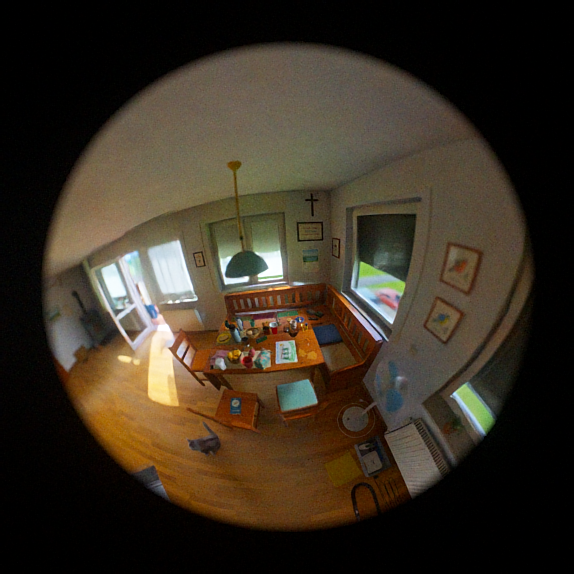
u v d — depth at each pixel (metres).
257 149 0.624
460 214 0.324
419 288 0.720
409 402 0.661
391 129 0.304
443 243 0.484
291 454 0.772
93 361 1.039
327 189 1.703
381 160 0.658
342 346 1.624
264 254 2.273
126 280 1.901
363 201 1.163
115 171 0.231
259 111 0.292
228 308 2.340
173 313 2.241
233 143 0.507
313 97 0.218
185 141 0.350
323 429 1.009
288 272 2.403
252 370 1.140
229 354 1.154
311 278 2.448
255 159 0.758
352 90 0.149
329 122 0.371
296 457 0.738
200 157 0.549
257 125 0.389
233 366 1.173
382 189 0.853
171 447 0.575
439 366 0.494
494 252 0.184
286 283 2.511
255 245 2.187
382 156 0.598
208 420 1.056
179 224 1.728
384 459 0.501
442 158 0.272
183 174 0.678
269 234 2.141
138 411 0.789
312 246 2.207
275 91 0.188
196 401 1.264
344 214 1.604
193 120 0.238
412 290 0.787
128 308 1.900
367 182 0.998
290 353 1.322
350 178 1.175
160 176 0.557
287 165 0.921
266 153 0.691
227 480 0.432
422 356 0.656
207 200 1.574
